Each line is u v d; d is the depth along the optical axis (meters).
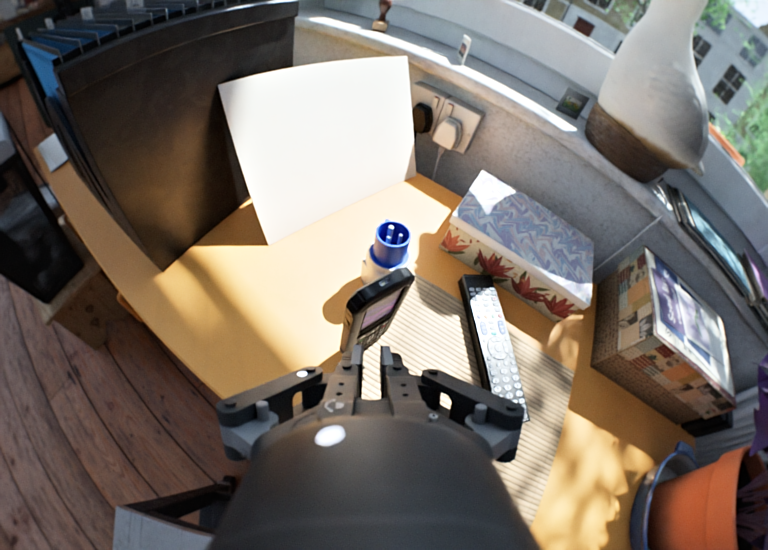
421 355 0.335
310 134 0.349
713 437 0.434
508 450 0.104
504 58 0.482
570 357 0.381
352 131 0.391
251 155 0.308
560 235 0.412
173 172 0.260
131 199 0.226
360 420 0.059
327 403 0.097
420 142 0.595
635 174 0.359
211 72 0.228
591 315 0.436
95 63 0.119
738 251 0.382
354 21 0.515
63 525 0.372
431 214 0.474
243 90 0.266
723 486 0.156
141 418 0.658
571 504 0.264
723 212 0.373
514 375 0.320
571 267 0.378
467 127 0.482
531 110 0.403
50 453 0.470
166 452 0.633
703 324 0.313
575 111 0.432
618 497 0.272
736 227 0.364
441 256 0.429
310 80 0.314
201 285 0.323
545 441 0.303
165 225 0.286
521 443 0.297
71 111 0.126
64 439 0.518
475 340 0.346
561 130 0.394
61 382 0.603
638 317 0.320
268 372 0.290
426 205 0.483
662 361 0.290
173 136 0.235
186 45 0.184
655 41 0.225
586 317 0.431
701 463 0.495
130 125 0.184
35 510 0.347
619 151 0.349
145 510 0.240
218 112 0.269
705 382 0.261
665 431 0.339
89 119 0.144
